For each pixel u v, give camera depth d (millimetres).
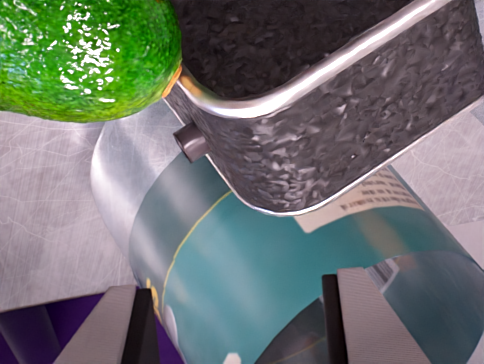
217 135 296
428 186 541
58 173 431
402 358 133
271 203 310
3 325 971
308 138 294
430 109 312
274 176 301
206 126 298
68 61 273
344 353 137
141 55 277
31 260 448
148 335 150
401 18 290
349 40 289
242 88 288
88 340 143
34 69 274
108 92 278
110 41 274
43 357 953
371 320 142
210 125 295
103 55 274
